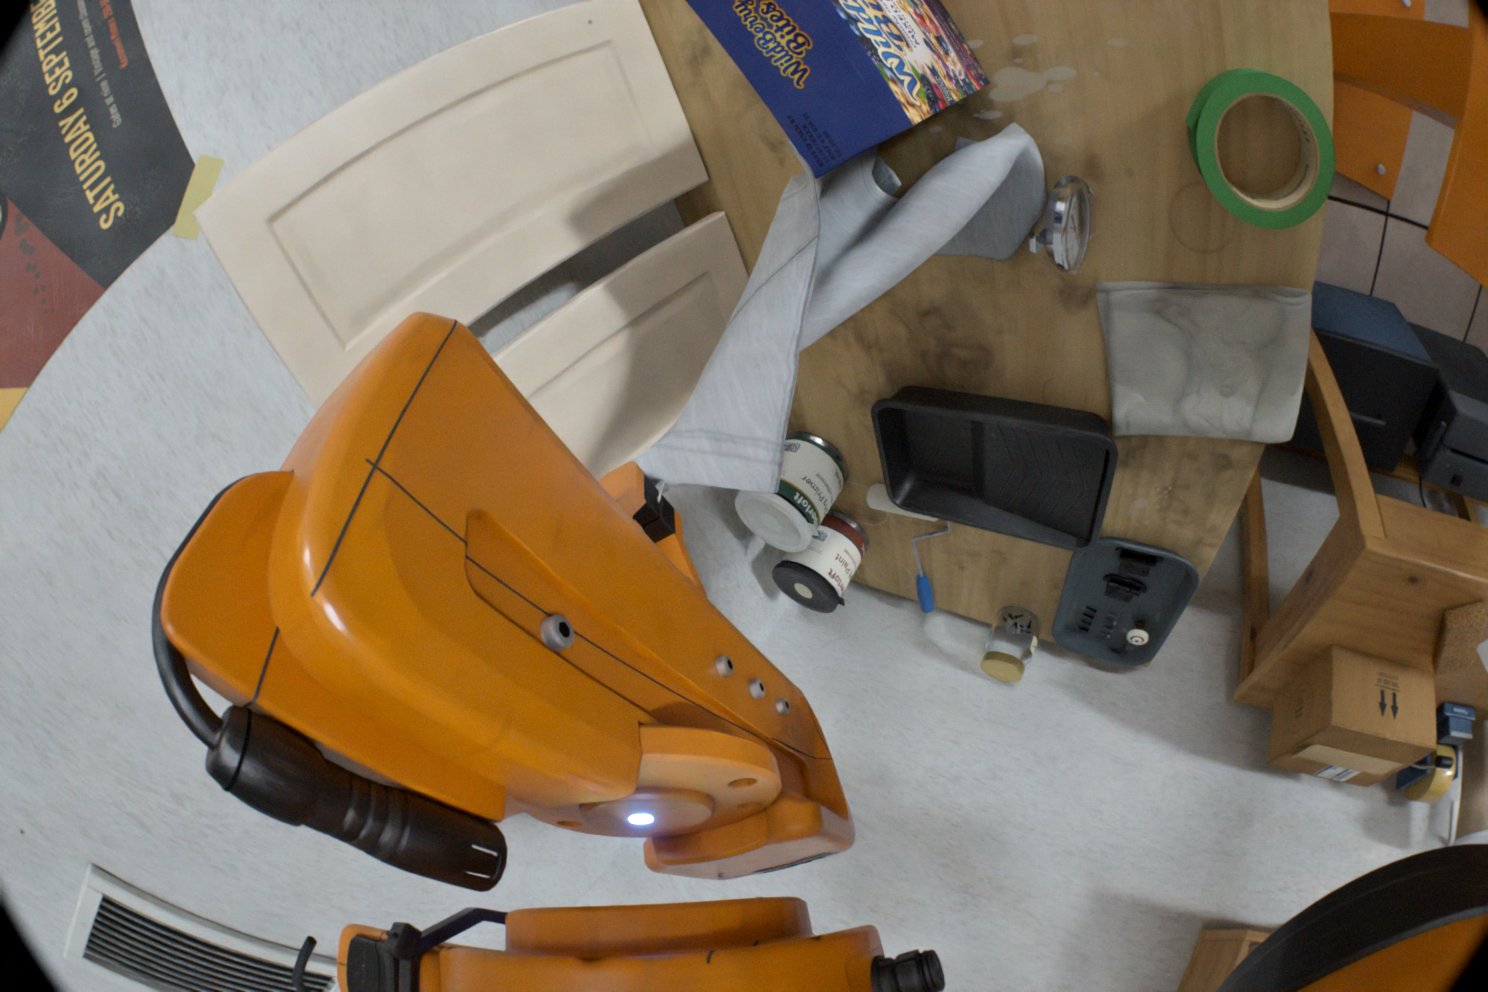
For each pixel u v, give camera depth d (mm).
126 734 167
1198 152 200
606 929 57
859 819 653
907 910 529
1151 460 413
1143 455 416
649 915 60
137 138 124
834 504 795
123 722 167
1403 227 335
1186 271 283
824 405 647
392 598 50
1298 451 728
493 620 66
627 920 59
